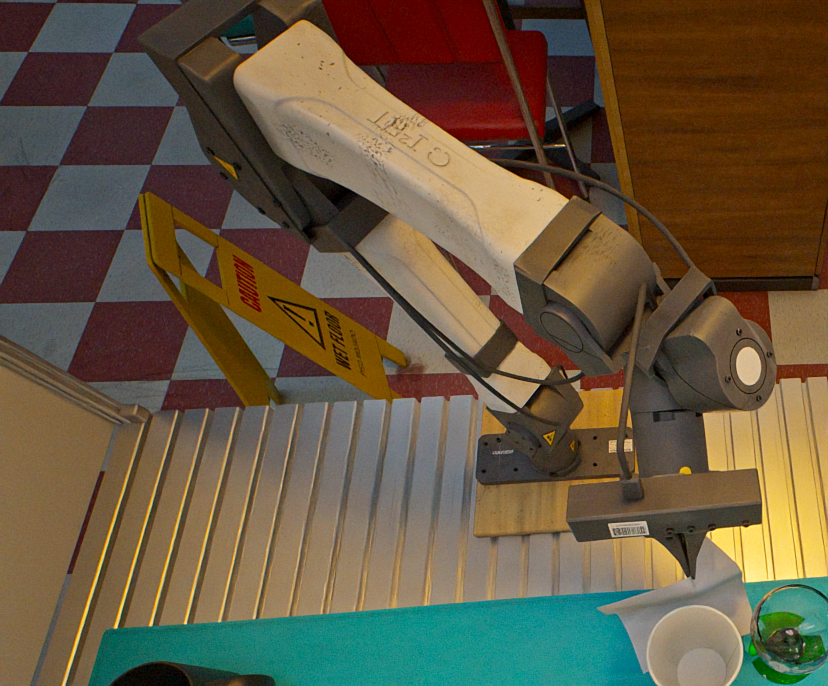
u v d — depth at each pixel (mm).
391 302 1753
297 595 660
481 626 647
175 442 719
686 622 551
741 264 1719
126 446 705
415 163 325
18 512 608
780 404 778
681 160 1407
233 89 310
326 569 663
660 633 525
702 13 1130
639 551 686
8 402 606
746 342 352
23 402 619
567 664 637
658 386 394
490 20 1119
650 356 351
